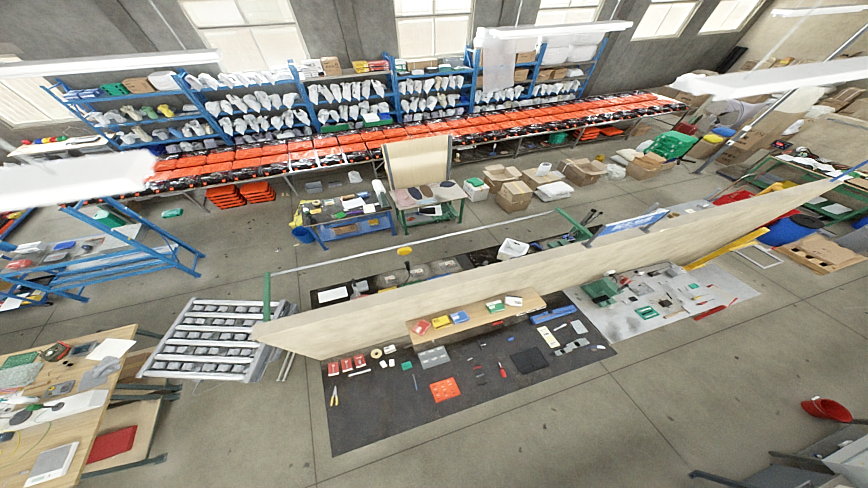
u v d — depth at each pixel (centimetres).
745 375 283.6
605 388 277.0
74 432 198.7
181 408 270.4
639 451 240.6
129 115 534.3
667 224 206.3
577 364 227.0
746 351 301.1
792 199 240.4
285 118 619.6
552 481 227.4
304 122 632.6
